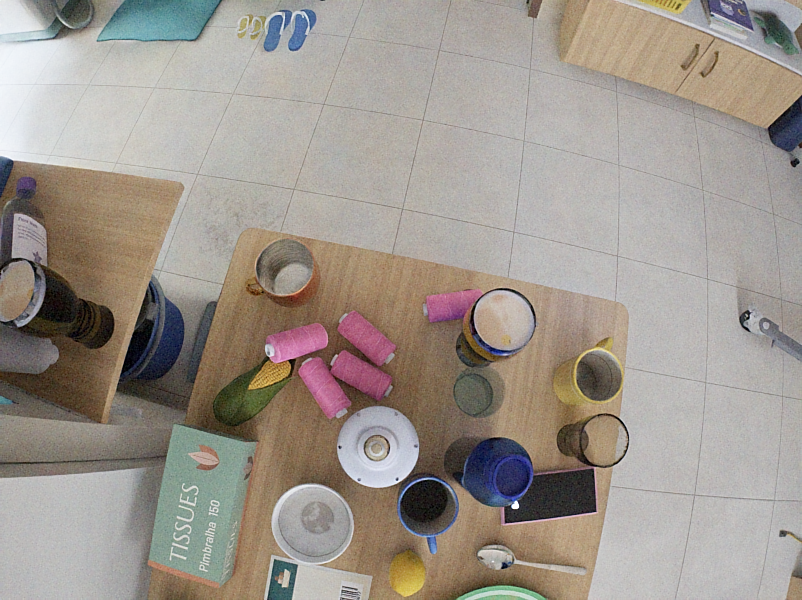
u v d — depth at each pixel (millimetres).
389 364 731
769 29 1378
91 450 563
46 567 416
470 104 1767
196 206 1632
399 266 778
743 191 1679
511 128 1735
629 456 1379
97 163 1696
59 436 491
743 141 1759
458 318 726
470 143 1711
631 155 1711
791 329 1501
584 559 639
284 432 699
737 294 1543
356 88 1787
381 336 707
